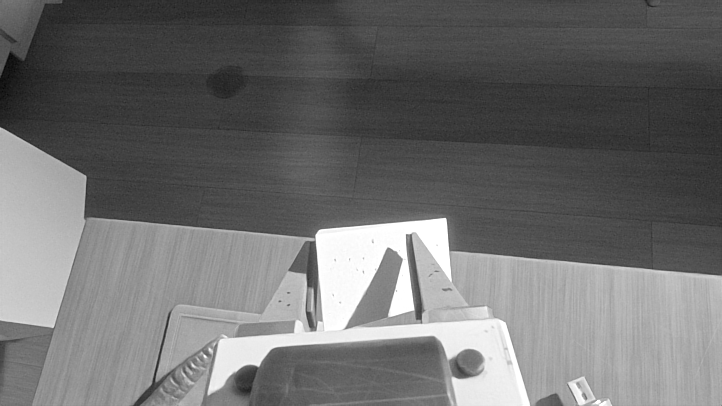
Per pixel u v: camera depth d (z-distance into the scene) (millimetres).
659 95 1391
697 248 1260
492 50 1516
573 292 403
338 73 1581
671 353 379
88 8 1836
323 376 87
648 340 384
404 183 1437
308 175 1494
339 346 97
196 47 1703
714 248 1253
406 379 85
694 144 1336
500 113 1452
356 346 96
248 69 1641
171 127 1624
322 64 1600
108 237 487
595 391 380
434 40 1559
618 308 394
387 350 93
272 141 1548
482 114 1460
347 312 169
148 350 447
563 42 1485
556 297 404
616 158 1359
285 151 1530
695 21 1437
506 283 413
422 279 156
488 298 412
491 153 1421
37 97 1752
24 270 982
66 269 1095
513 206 1367
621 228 1304
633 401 374
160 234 479
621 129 1380
